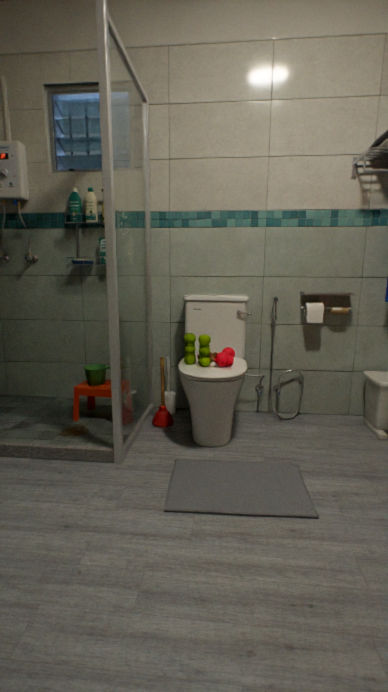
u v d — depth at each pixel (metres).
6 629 0.952
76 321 2.490
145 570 1.145
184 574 1.131
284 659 0.882
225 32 2.079
